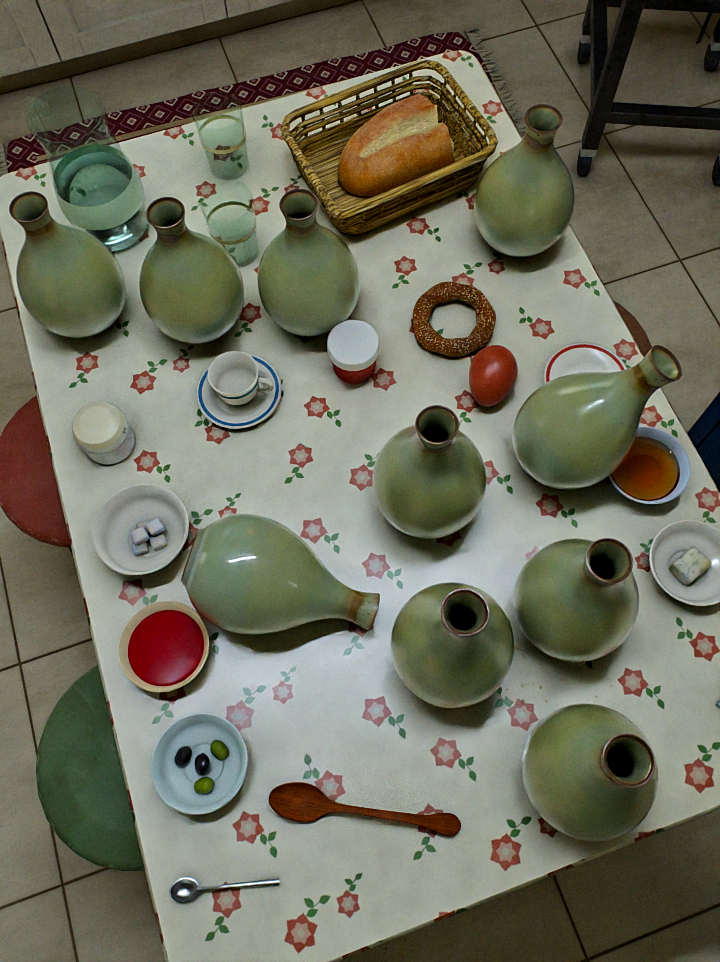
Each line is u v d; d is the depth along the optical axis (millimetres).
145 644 924
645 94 2241
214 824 870
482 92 1252
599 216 2089
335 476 1018
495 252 1140
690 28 2332
